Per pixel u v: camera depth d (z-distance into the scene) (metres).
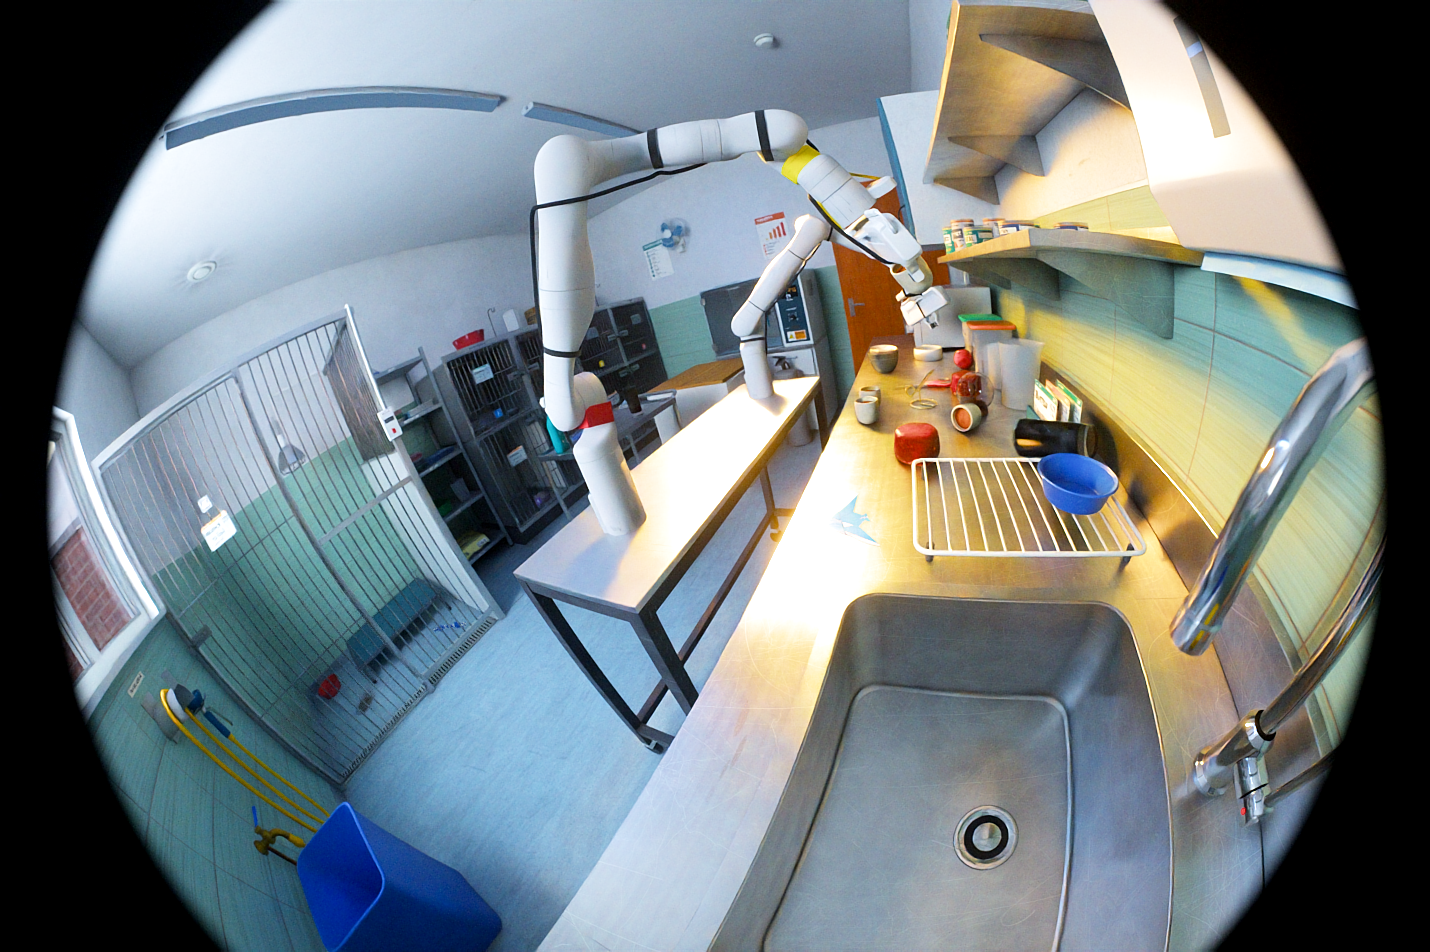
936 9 0.452
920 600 0.418
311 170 0.657
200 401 0.902
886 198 2.291
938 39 0.607
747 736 0.328
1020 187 0.637
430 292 2.412
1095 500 0.354
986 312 1.234
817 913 0.265
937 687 0.473
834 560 0.517
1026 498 0.497
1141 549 0.321
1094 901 0.114
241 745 0.464
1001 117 0.385
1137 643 0.235
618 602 0.600
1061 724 0.344
